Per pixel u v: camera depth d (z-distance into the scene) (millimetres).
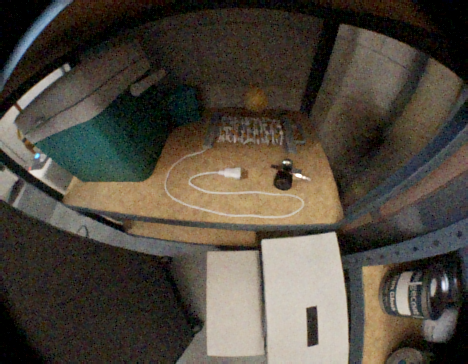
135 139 277
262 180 350
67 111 139
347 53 290
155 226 677
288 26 265
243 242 640
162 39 298
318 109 501
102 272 267
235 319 398
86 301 174
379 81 329
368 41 231
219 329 379
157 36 287
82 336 114
